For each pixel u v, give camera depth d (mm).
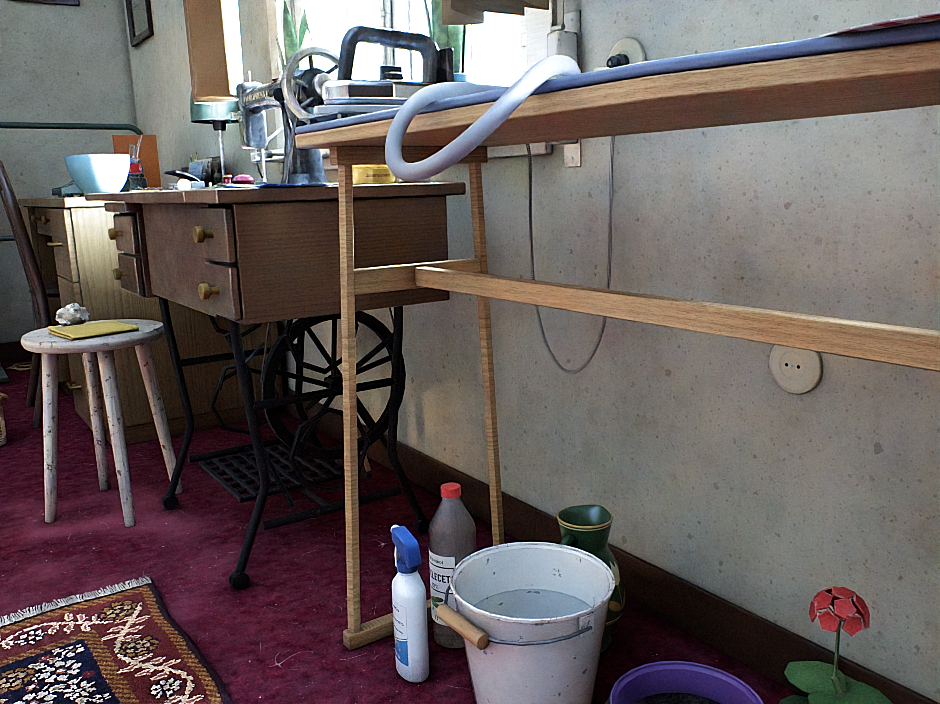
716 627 1344
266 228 1356
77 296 2394
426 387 2038
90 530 1901
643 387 1415
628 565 1501
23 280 3885
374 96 1189
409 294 1532
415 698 1242
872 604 1113
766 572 1253
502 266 1704
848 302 1081
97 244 2401
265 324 2731
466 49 1670
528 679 1073
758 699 956
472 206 1389
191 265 1598
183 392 1982
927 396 1012
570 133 1084
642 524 1465
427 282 1307
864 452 1092
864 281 1058
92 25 3885
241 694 1265
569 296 1027
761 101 698
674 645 1363
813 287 1120
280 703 1240
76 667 1340
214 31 2286
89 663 1350
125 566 1712
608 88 698
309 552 1752
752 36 1143
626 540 1506
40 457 2444
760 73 601
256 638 1422
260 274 1363
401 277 1324
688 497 1364
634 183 1365
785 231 1143
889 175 1012
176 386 2595
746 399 1239
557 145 1510
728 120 923
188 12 2272
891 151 1006
